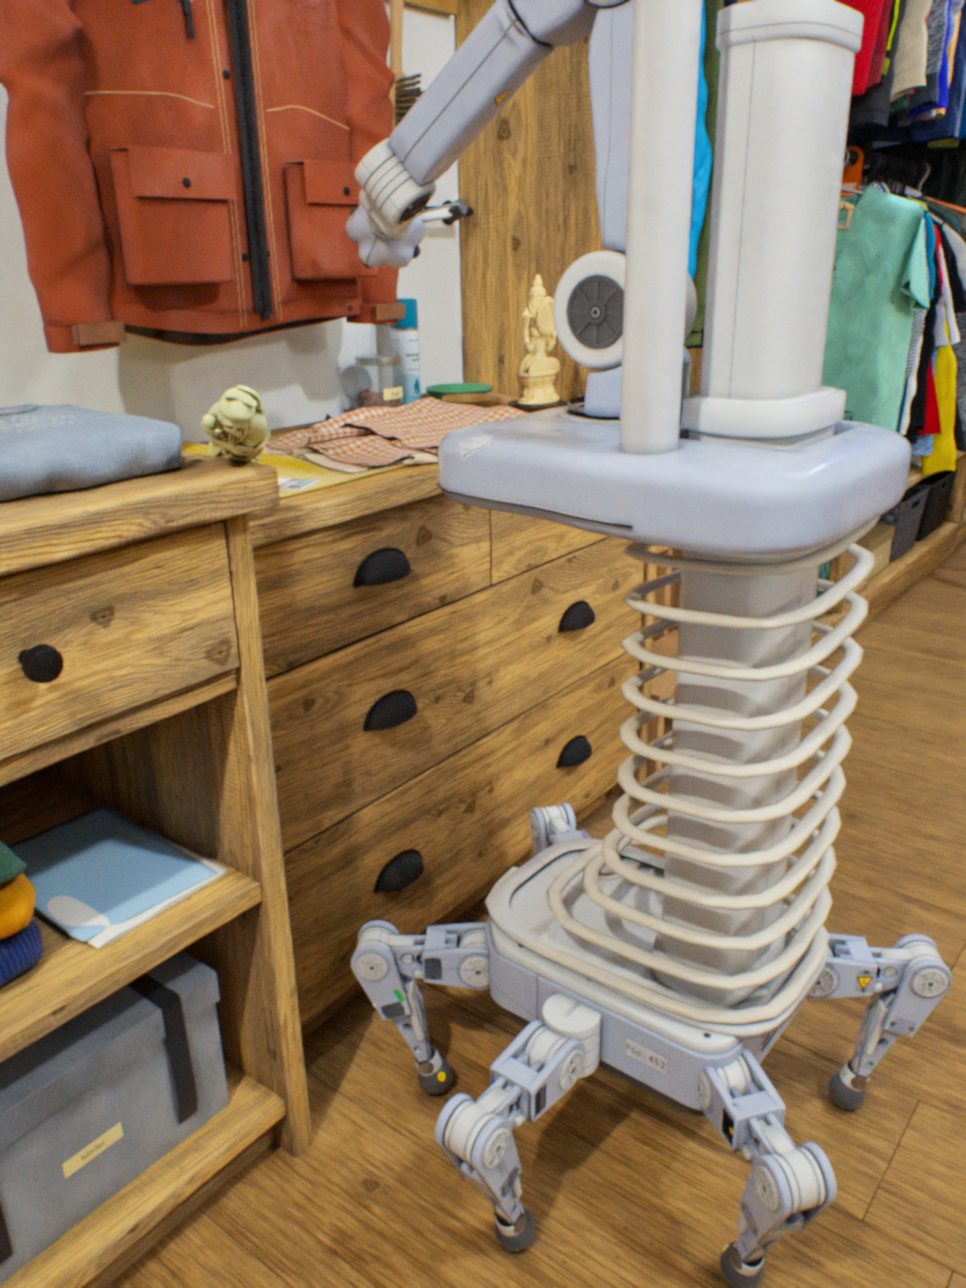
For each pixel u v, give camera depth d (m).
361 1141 1.312
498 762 1.632
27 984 0.991
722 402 0.922
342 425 1.480
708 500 0.820
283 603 1.189
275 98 1.355
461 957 1.273
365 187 1.154
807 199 0.867
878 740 2.352
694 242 1.755
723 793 1.047
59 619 0.868
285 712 1.229
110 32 1.170
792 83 0.825
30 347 1.345
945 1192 1.230
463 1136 1.018
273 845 1.137
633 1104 1.363
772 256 0.873
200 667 1.000
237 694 1.064
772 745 1.045
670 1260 1.152
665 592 2.332
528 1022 1.250
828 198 0.896
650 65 0.775
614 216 0.973
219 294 1.346
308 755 1.277
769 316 0.891
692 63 0.778
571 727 1.798
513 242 1.890
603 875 1.370
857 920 1.727
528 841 1.762
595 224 1.778
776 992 1.171
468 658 1.506
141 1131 1.150
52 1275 1.049
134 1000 1.142
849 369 2.868
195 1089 1.191
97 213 1.195
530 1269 1.144
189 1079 1.181
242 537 1.010
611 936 1.252
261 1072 1.277
